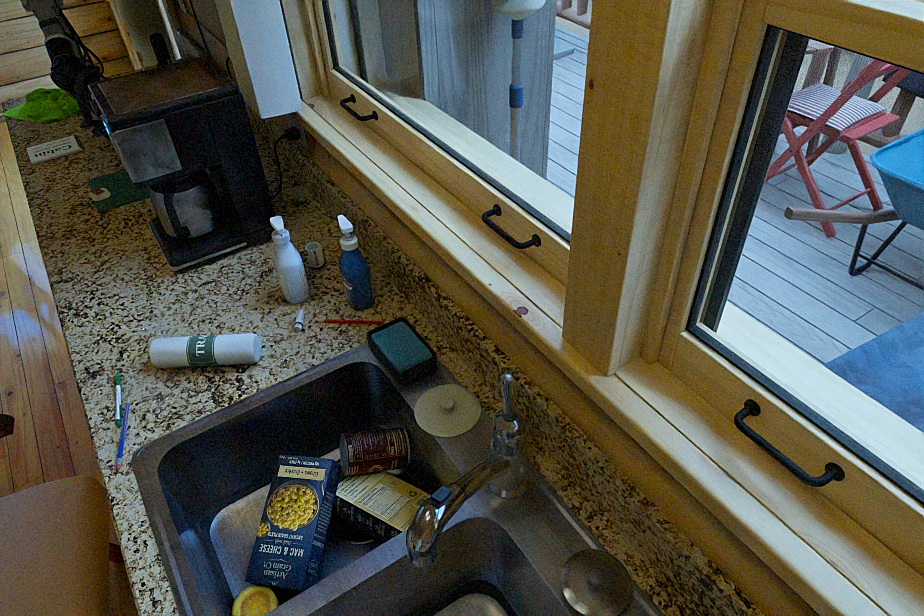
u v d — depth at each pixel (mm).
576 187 703
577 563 875
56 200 1662
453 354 1201
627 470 888
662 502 846
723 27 541
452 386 1133
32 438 2248
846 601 594
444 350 1209
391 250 1283
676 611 842
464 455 1031
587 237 722
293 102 1359
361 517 1101
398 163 1221
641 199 633
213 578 1055
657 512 838
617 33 566
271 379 1172
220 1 1257
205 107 1236
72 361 1227
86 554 1465
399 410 1176
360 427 1294
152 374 1193
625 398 780
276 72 1306
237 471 1178
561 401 976
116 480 1025
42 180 1741
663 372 809
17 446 2225
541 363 996
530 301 920
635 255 684
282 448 1211
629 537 906
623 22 555
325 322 1276
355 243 1219
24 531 1479
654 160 610
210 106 1240
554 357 853
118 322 1303
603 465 894
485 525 961
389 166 1214
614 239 683
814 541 638
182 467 1098
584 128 653
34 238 3160
